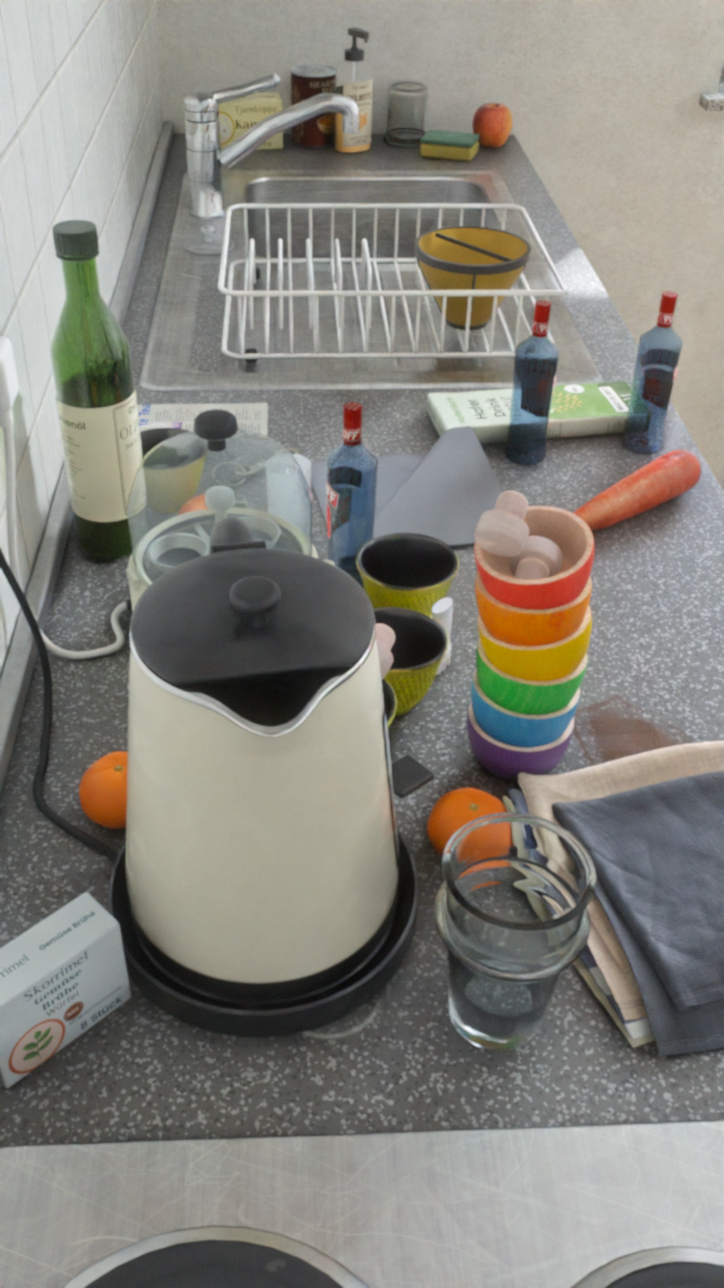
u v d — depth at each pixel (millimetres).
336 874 592
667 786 751
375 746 583
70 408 903
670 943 658
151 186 1720
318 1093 602
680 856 710
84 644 894
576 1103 599
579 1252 535
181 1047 622
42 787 772
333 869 589
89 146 1250
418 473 1072
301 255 1897
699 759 775
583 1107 598
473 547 1008
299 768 542
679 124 2060
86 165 1229
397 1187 558
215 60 1963
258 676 533
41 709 834
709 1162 570
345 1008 632
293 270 1531
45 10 1030
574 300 1454
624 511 1025
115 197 1434
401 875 695
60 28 1098
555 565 691
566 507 1063
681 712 841
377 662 575
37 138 988
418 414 1204
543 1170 566
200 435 805
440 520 1027
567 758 802
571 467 1121
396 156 1937
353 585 582
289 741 524
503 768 764
